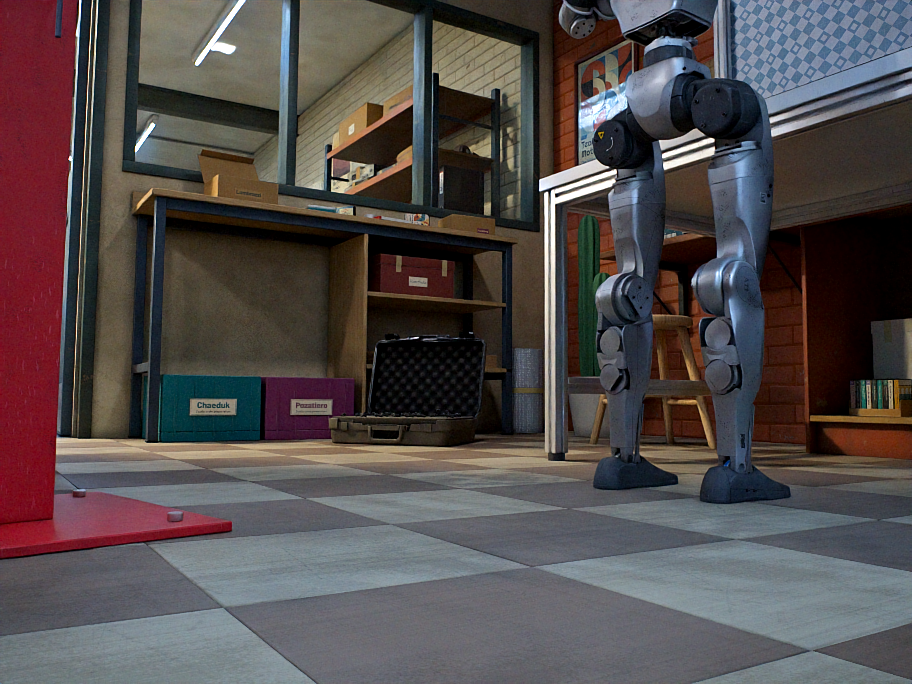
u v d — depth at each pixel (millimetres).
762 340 1316
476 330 3976
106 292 3071
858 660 497
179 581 698
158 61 6478
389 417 2758
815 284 2510
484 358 3029
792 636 547
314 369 3507
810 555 837
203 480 1542
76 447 2474
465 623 576
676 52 1410
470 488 1447
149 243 3167
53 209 976
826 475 1736
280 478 1591
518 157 4590
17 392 937
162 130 8169
